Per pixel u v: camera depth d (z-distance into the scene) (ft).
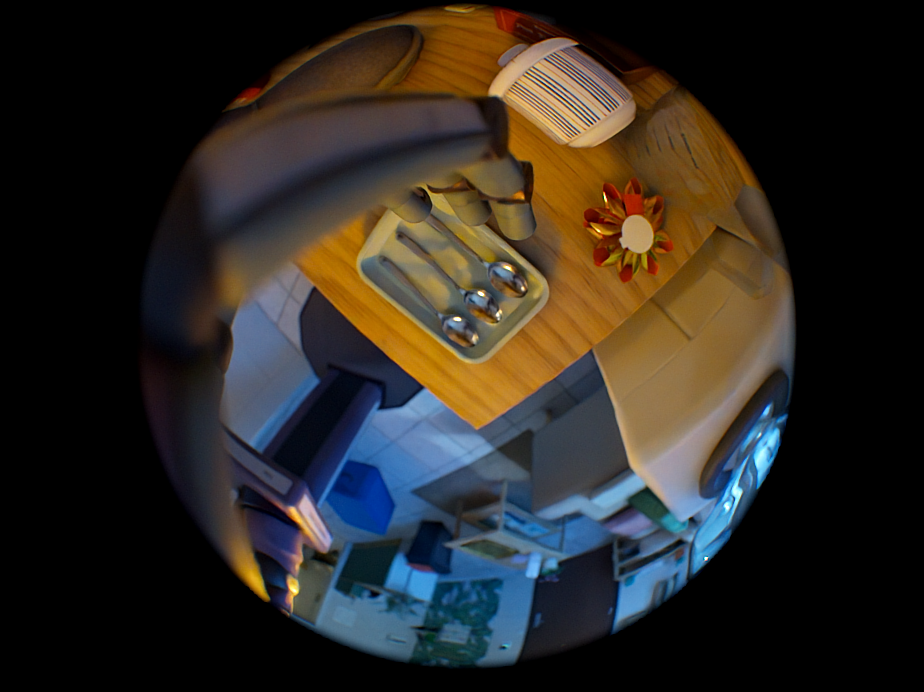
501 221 0.294
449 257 0.783
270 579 0.672
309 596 9.502
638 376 0.929
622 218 0.583
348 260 0.849
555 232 0.721
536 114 0.431
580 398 4.328
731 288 0.670
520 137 0.616
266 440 6.908
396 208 0.324
